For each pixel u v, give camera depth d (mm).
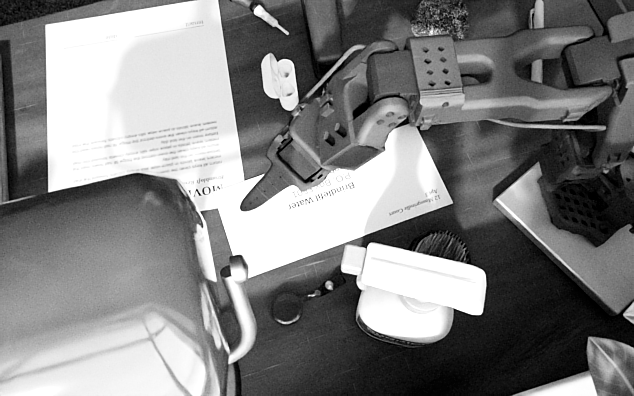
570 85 365
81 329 218
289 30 666
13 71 660
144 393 221
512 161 598
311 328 545
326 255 570
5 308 221
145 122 629
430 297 344
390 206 583
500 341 534
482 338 536
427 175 594
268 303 555
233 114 629
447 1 617
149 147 618
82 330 218
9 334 218
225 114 629
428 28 610
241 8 680
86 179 607
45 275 225
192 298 233
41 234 236
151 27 673
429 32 609
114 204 242
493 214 578
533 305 545
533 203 564
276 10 677
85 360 218
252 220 583
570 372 523
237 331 547
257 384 529
